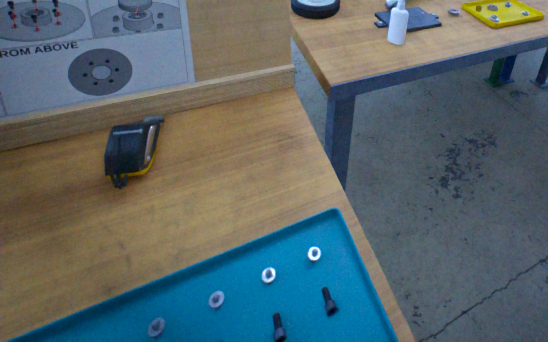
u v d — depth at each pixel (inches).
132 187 15.48
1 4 15.34
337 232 14.47
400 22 28.70
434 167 61.51
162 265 12.83
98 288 12.00
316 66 25.97
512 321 41.76
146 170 15.84
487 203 56.02
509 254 48.98
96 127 18.05
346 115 27.23
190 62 19.98
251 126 19.49
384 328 11.62
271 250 13.57
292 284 12.59
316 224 14.64
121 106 18.23
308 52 27.45
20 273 12.16
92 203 14.65
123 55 18.23
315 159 17.88
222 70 21.06
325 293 12.23
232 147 18.04
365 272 12.75
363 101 75.86
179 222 14.30
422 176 59.51
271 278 12.41
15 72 16.29
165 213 14.58
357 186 56.45
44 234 13.38
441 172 60.68
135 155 14.88
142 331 11.00
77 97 17.80
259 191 15.93
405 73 26.62
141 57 18.67
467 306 42.70
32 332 10.35
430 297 43.18
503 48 31.57
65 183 15.33
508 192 58.33
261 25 21.39
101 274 12.38
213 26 20.03
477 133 70.40
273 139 18.80
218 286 12.31
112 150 13.87
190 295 11.98
